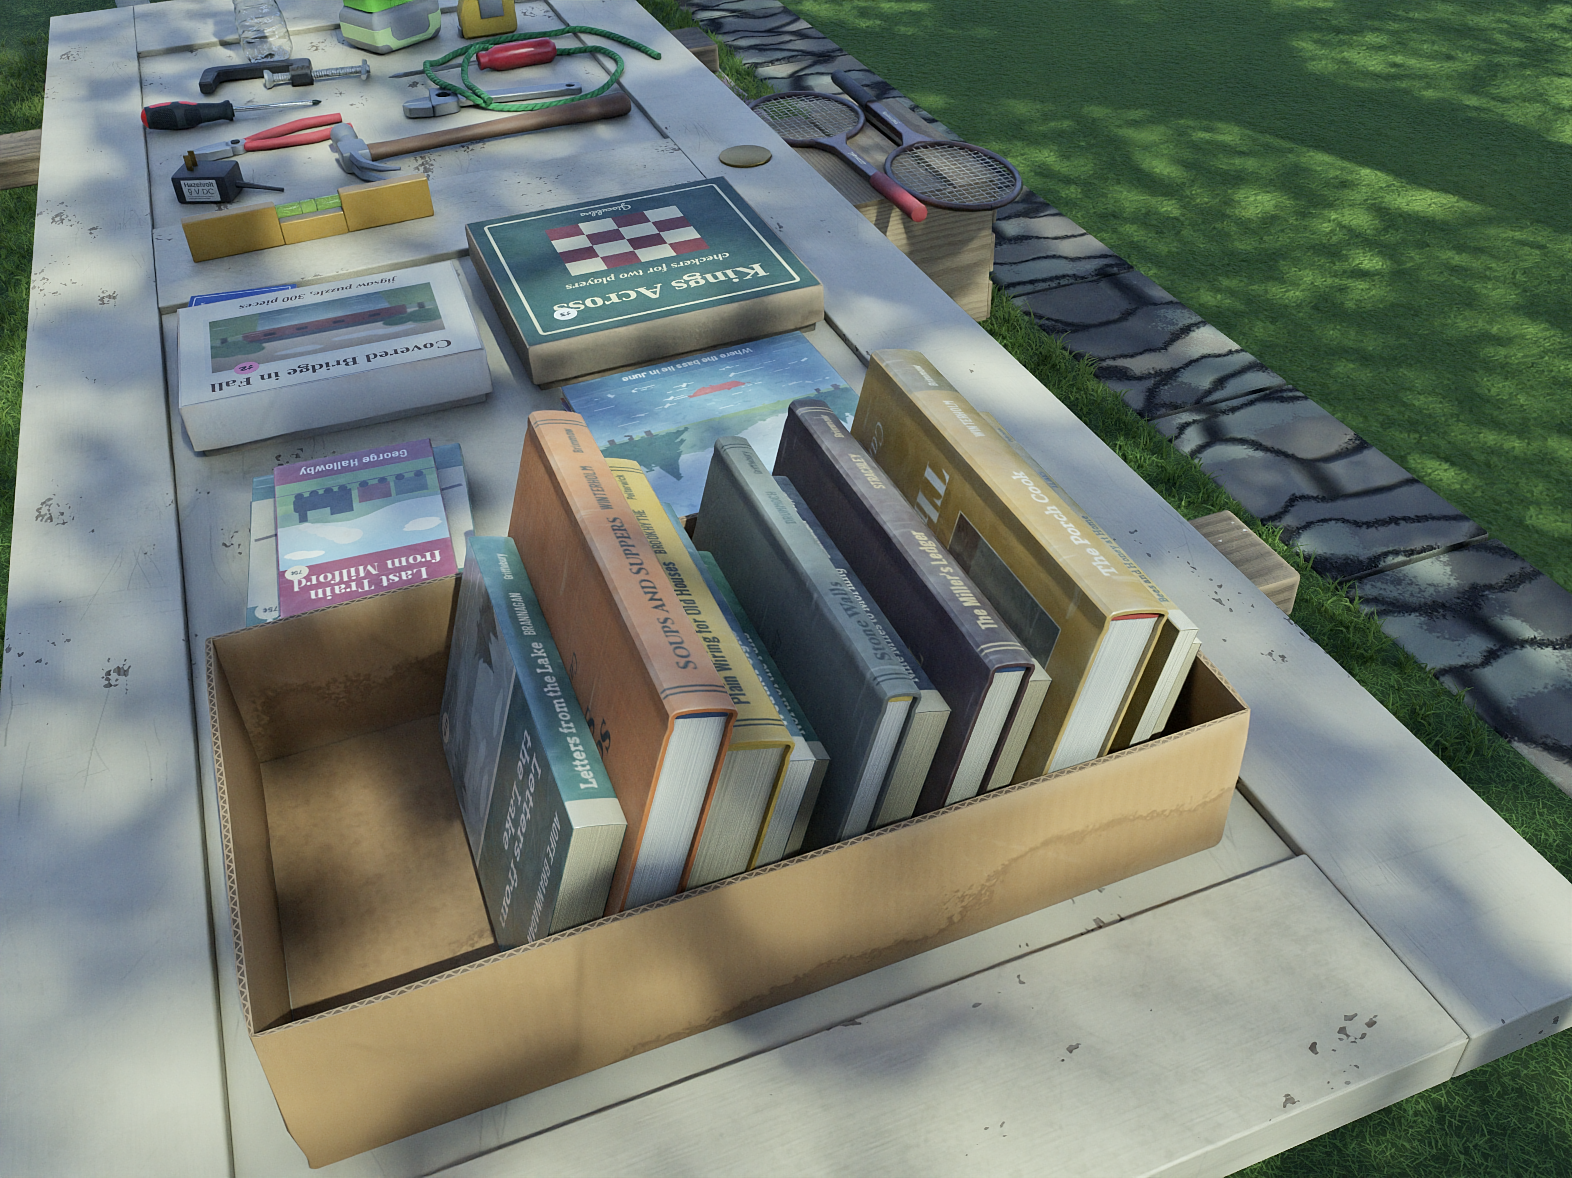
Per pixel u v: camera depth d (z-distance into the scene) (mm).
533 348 1102
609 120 1596
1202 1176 619
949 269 2621
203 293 1272
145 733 827
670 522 724
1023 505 673
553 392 1131
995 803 646
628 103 1591
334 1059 580
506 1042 615
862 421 806
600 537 643
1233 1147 613
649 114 1587
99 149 1556
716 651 636
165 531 985
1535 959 674
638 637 588
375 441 1083
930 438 739
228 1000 689
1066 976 675
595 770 619
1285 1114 616
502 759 688
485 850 719
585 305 1152
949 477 723
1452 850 727
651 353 1143
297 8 1944
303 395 1061
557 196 1415
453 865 746
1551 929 687
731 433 1036
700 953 629
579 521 655
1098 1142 608
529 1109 638
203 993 683
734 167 1458
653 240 1244
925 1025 656
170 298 1266
